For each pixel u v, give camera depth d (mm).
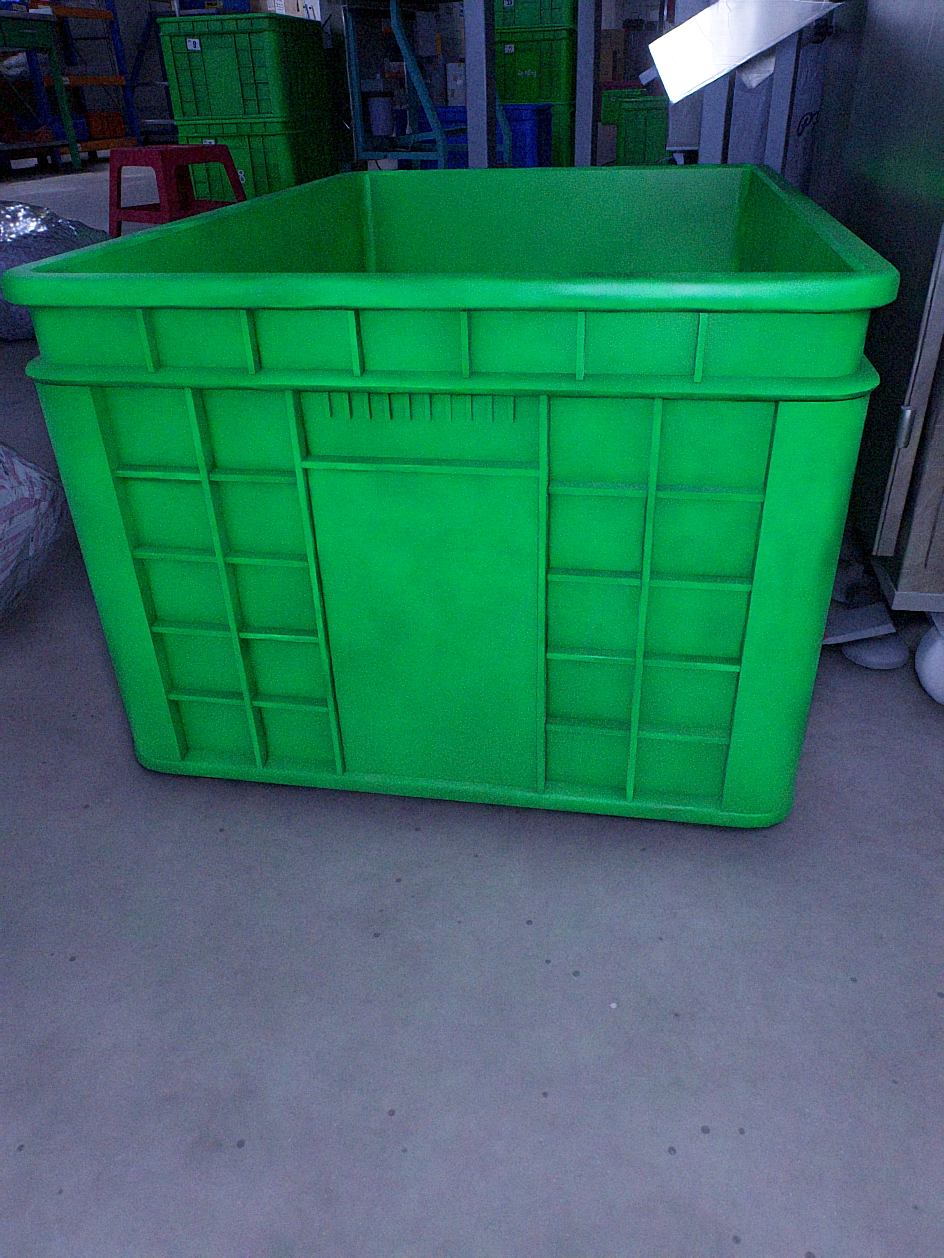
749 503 435
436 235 945
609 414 425
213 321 430
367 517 467
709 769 518
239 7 7340
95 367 450
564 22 4204
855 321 387
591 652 487
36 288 427
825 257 468
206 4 7391
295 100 3238
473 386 416
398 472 451
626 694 502
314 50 3363
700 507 440
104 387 462
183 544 502
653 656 482
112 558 502
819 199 1453
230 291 412
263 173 3243
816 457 409
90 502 486
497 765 536
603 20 23205
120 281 420
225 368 440
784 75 1417
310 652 525
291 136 3223
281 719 554
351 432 451
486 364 418
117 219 2883
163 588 519
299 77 3260
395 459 451
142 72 7309
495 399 430
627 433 428
